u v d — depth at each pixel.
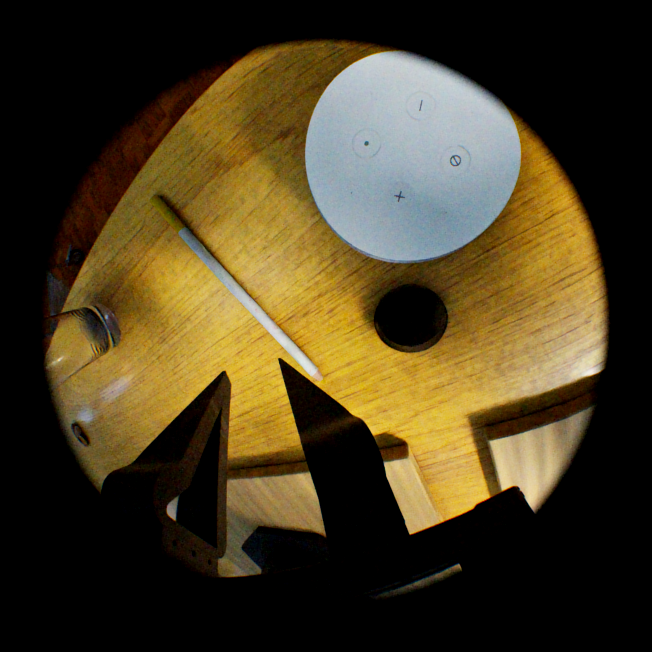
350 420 0.075
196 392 0.247
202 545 0.071
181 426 0.089
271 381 0.215
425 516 0.209
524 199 0.123
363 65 0.087
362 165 0.103
